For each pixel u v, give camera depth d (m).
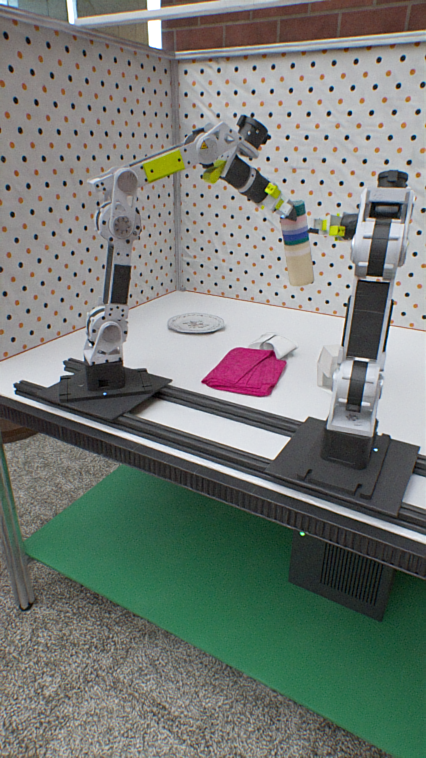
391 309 0.799
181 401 1.154
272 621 1.347
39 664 1.472
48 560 1.532
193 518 1.710
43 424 1.117
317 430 0.997
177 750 1.269
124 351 1.457
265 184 1.107
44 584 1.735
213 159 1.018
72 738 1.291
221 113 1.716
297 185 1.678
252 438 1.034
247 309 1.847
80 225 1.522
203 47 1.861
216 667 1.467
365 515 0.823
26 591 1.623
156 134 1.739
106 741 1.286
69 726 1.317
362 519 0.815
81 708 1.358
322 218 1.111
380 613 1.337
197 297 1.983
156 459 0.966
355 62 1.463
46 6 6.999
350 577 1.342
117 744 1.279
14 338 1.401
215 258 1.941
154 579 1.470
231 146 1.022
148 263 1.864
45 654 1.501
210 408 1.123
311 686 1.189
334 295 1.758
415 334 1.623
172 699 1.382
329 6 1.617
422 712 1.140
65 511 1.735
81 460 2.411
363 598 1.347
